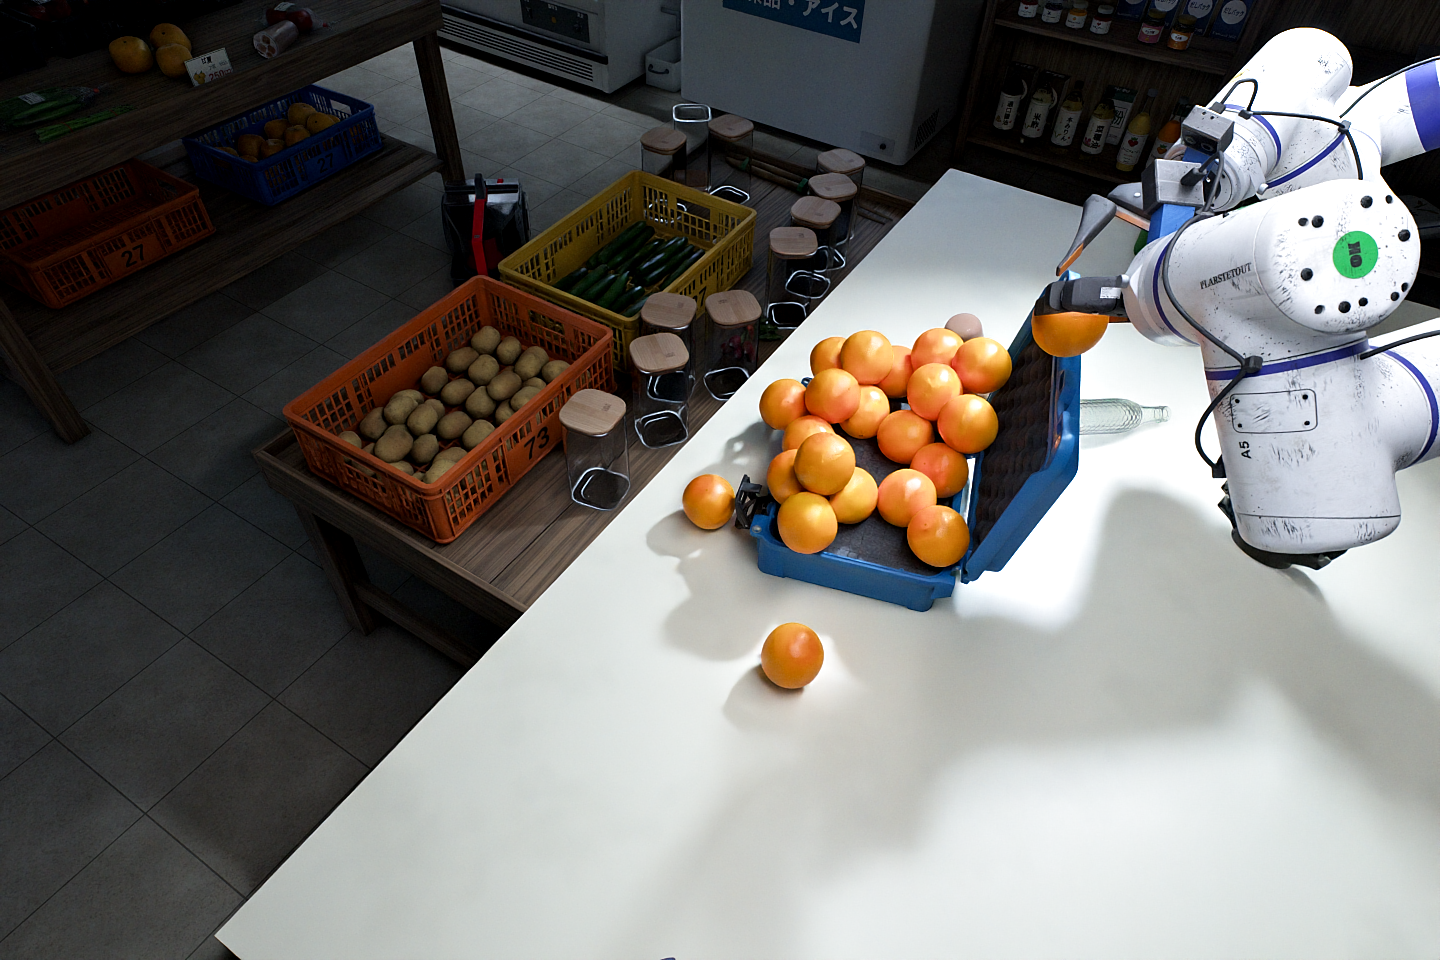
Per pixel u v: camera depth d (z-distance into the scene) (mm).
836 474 1119
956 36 3632
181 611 2189
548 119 4016
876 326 1644
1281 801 1046
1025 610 1218
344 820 1001
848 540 1201
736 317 1789
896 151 3691
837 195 2125
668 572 1245
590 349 1788
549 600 1208
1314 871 994
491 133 3910
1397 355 669
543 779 1037
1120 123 3658
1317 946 943
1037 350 1195
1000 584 1247
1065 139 3607
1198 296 673
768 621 1194
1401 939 951
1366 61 3125
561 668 1137
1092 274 1775
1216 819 1029
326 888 952
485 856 977
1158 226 794
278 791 1891
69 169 2261
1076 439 1015
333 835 990
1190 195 789
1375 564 1290
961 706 1116
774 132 3991
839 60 3592
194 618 2176
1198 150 945
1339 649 1191
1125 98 3594
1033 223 1901
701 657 1153
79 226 2915
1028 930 942
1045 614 1214
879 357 1285
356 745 1963
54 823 1841
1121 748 1084
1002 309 1689
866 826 1010
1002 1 3752
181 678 2066
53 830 1831
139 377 2763
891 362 1302
